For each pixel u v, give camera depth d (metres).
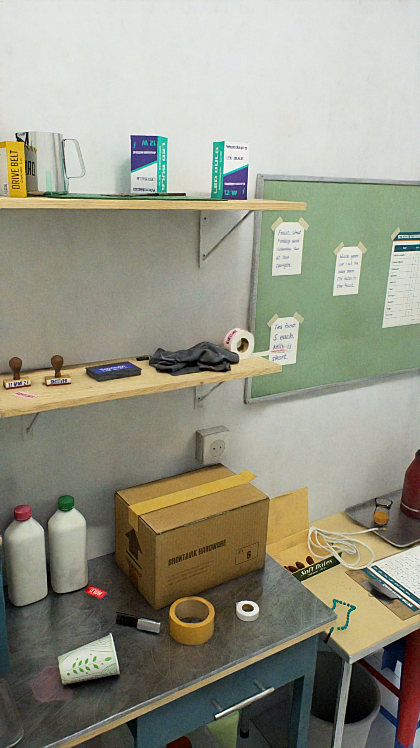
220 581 1.474
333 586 1.674
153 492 1.488
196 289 1.503
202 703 1.248
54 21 1.162
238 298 1.579
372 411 1.997
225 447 1.644
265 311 1.621
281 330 1.668
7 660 1.188
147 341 1.472
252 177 1.496
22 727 1.054
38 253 1.273
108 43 1.226
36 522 1.367
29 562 1.354
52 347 1.349
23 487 1.410
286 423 1.803
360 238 1.727
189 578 1.412
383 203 1.735
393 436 2.096
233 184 1.299
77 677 1.153
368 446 2.039
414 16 1.618
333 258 1.695
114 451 1.513
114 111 1.271
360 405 1.957
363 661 2.017
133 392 1.235
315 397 1.837
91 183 1.289
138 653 1.256
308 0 1.437
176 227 1.425
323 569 1.733
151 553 1.349
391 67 1.626
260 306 1.607
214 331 1.569
